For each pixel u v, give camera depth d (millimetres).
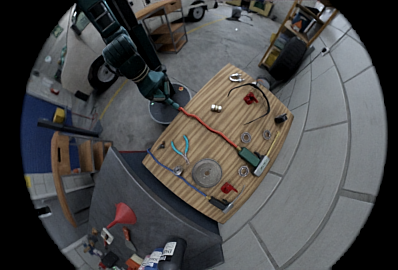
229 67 453
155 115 997
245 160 375
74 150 1068
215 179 372
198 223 311
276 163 366
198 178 373
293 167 257
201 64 1369
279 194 239
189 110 420
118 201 270
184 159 393
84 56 464
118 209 235
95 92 1395
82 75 640
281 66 652
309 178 166
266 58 1271
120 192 276
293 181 220
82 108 1358
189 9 1135
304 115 328
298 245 59
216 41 1473
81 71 578
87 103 1366
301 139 289
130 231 246
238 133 404
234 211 356
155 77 211
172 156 395
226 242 236
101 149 946
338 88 123
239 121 411
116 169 290
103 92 1372
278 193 246
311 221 79
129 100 1307
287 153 333
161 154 396
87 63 595
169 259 137
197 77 1330
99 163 917
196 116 399
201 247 241
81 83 709
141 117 1259
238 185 374
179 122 414
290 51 480
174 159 393
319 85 254
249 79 442
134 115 1266
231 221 329
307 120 294
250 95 394
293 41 410
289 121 409
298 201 155
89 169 691
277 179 298
